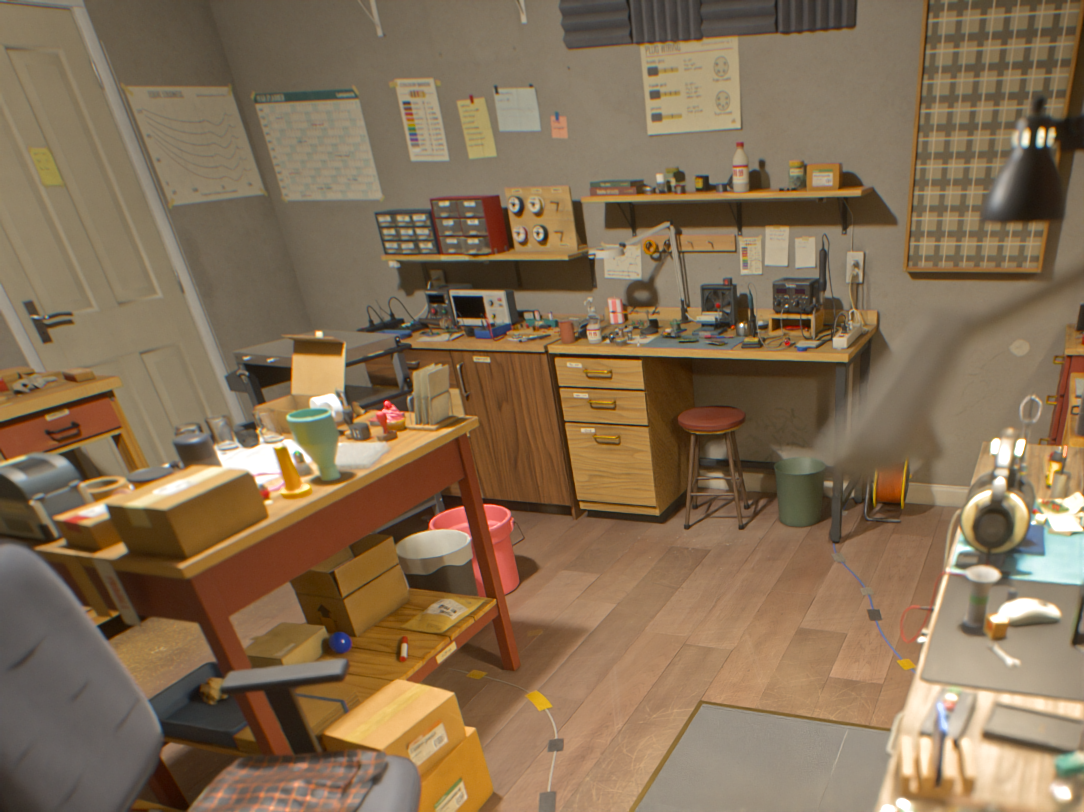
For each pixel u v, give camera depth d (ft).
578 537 12.890
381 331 12.714
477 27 11.487
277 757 5.711
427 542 10.282
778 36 10.539
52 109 10.696
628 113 11.540
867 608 10.655
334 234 13.865
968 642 5.053
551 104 11.763
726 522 13.153
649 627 10.465
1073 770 3.912
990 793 3.937
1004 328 11.679
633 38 10.956
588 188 12.259
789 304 11.499
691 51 10.903
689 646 10.042
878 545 12.224
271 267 14.031
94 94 11.112
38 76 10.497
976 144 10.406
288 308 14.473
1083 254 10.902
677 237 12.224
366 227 13.628
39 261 10.826
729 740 8.473
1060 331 11.493
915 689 4.679
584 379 11.958
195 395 13.145
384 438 7.528
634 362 11.588
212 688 7.511
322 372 8.059
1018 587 5.615
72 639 4.720
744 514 13.395
